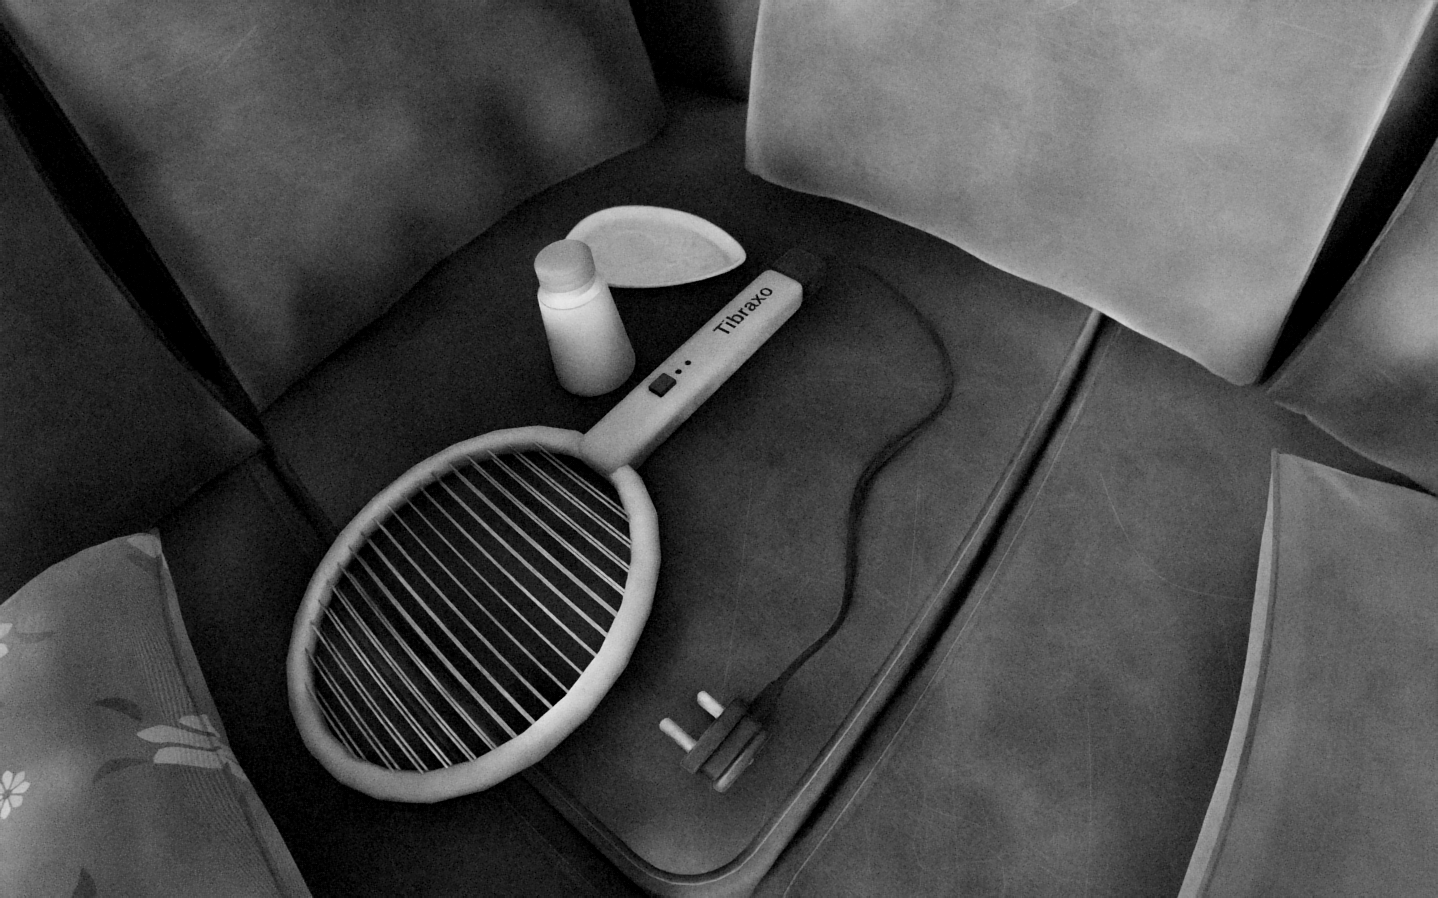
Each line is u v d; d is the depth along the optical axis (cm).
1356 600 20.6
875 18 42.2
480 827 28.9
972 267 53.7
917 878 26.0
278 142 37.8
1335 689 18.8
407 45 40.2
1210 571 33.9
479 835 28.6
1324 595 22.1
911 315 50.0
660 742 31.3
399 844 27.8
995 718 30.7
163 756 20.4
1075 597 34.4
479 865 27.4
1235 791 20.4
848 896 25.9
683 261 54.7
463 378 48.6
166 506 39.4
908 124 44.6
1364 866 13.5
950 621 37.6
